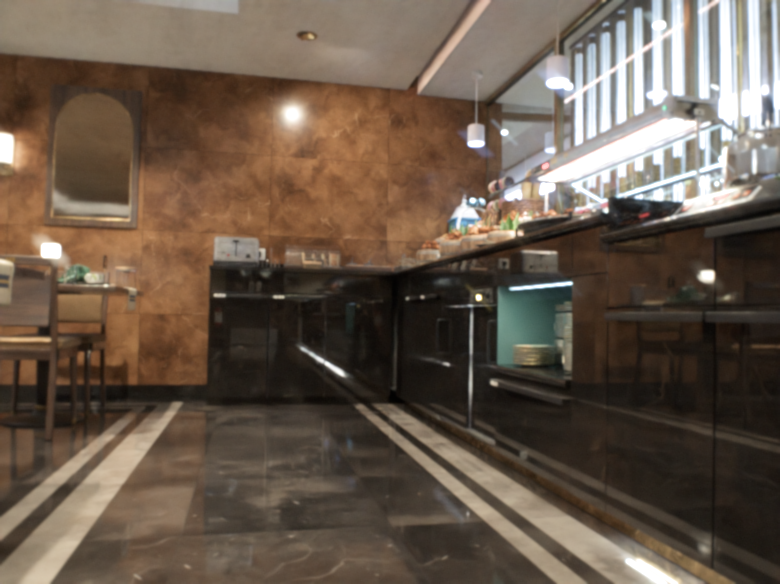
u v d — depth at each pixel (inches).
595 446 75.78
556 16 146.22
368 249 195.49
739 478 53.21
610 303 73.55
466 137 203.73
